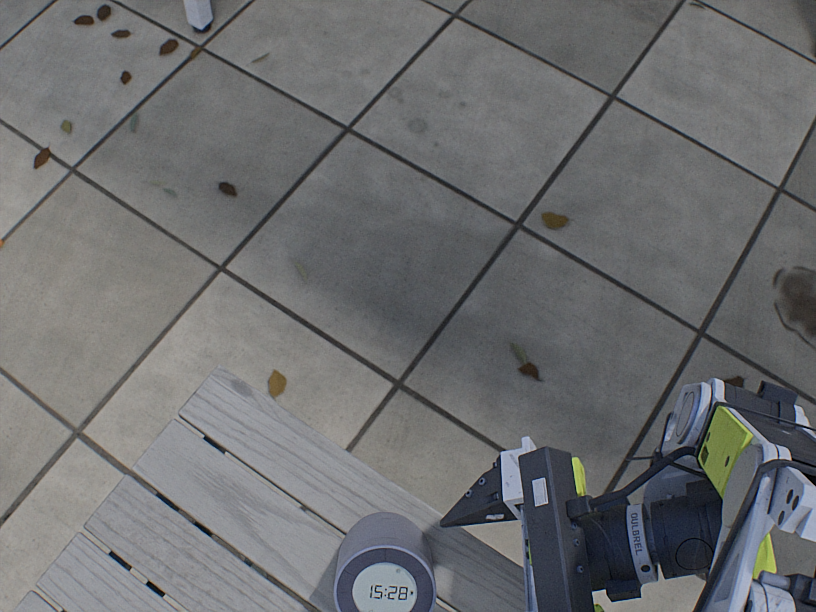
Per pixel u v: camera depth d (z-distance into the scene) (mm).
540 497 593
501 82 1946
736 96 1948
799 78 1981
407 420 1584
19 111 1897
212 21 2020
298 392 1605
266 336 1655
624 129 1894
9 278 1702
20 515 1487
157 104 1906
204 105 1905
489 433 1576
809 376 1633
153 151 1847
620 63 1982
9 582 1432
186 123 1882
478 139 1872
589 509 578
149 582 792
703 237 1772
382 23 2022
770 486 388
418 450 1559
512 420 1588
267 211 1781
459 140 1870
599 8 2062
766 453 399
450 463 1549
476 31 2016
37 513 1490
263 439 814
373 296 1697
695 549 595
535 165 1844
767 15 2074
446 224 1773
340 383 1614
